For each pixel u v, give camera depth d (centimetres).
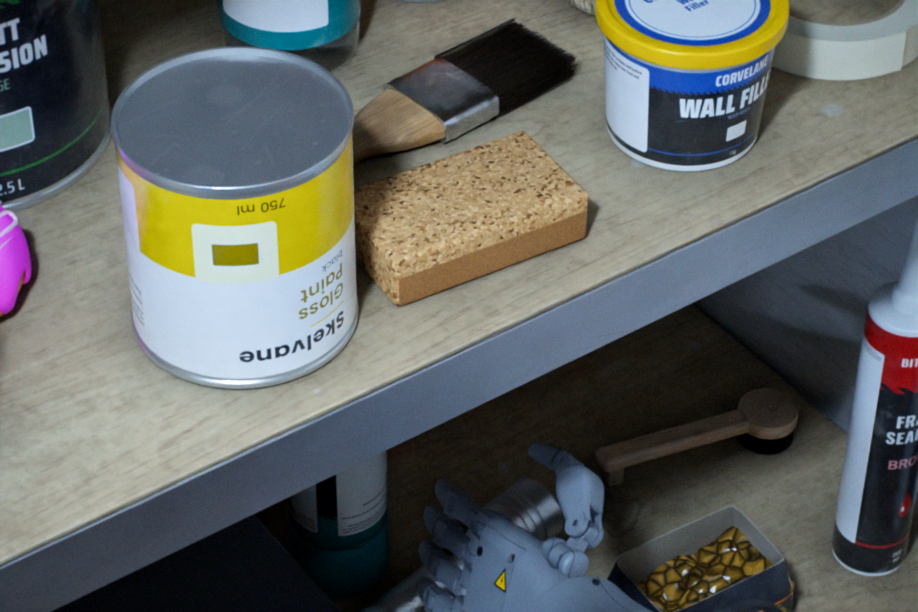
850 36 130.3
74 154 123.2
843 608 159.2
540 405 174.0
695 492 167.3
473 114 126.8
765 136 127.6
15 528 105.4
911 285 147.4
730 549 159.3
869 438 154.1
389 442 115.1
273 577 146.7
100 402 111.6
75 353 114.1
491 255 117.8
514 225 117.6
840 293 168.9
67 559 106.1
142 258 109.7
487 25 135.3
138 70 131.8
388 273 115.9
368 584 159.5
